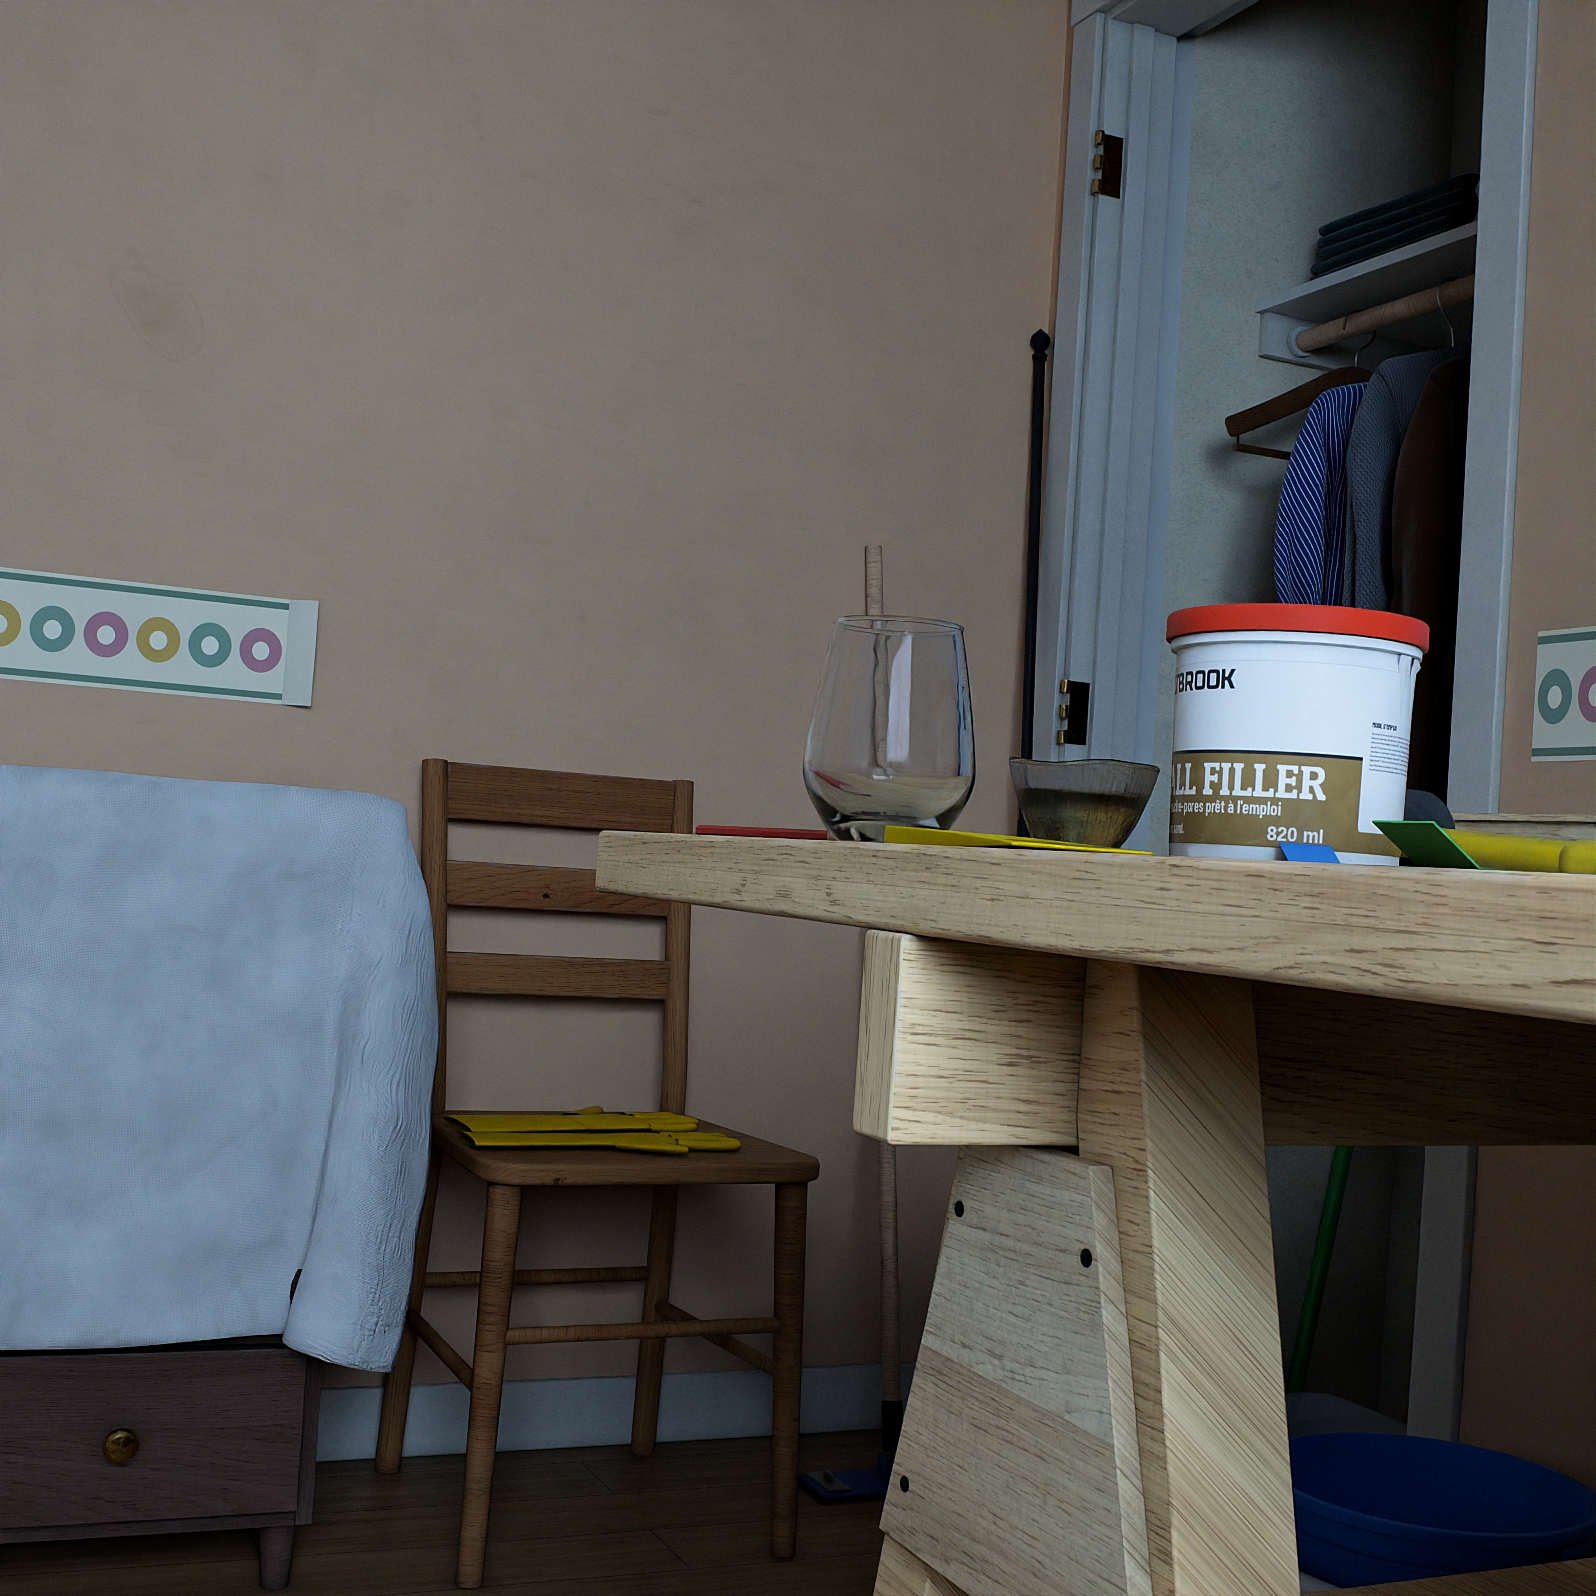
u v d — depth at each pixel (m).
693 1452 2.603
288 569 2.447
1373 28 3.021
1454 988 0.539
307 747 2.457
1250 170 2.925
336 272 2.471
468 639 2.540
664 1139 2.246
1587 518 1.921
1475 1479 1.880
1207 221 2.893
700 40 2.672
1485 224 2.061
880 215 2.783
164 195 2.385
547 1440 2.570
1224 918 0.636
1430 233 2.665
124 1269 1.906
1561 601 1.944
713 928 2.679
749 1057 2.700
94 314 2.352
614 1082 2.621
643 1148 2.197
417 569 2.513
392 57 2.499
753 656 2.703
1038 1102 0.861
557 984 2.506
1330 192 2.986
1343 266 2.826
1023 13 2.880
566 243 2.594
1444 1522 1.889
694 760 2.668
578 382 2.601
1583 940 0.499
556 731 2.589
